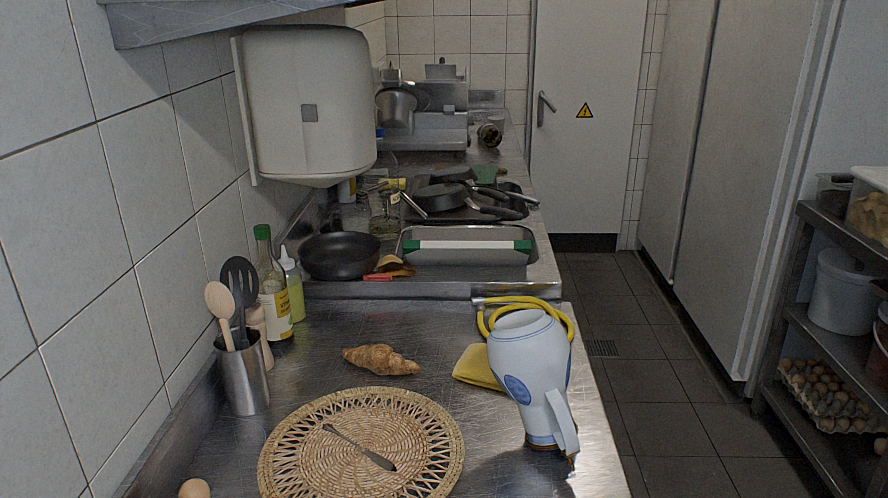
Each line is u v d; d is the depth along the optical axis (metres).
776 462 2.046
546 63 3.196
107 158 0.741
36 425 0.617
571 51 3.165
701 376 2.505
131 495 0.760
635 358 2.633
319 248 1.502
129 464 0.791
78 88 0.682
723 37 2.374
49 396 0.636
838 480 1.748
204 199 1.017
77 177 0.683
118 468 0.765
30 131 0.607
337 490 0.862
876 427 1.923
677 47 2.903
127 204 0.785
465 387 1.100
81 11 0.685
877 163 1.894
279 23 1.417
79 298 0.687
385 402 1.055
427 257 1.447
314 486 0.869
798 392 2.029
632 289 3.228
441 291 1.407
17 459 0.589
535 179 3.475
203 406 0.972
